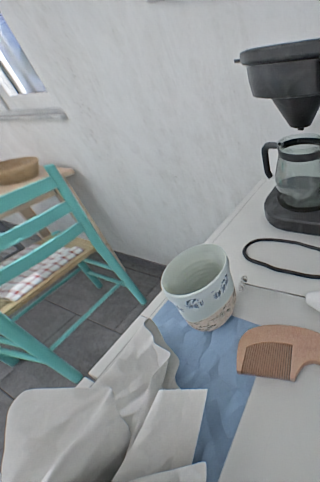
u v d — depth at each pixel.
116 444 0.171
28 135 1.089
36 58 0.802
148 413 0.176
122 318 1.100
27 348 0.745
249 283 0.339
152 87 0.695
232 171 0.760
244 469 0.181
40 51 0.778
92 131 0.906
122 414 0.208
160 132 0.781
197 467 0.155
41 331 1.079
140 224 1.163
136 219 1.150
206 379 0.237
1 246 0.666
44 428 0.176
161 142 0.805
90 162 1.026
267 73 0.301
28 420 0.176
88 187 1.150
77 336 1.041
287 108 0.359
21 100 1.025
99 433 0.162
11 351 0.873
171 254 1.216
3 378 0.916
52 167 0.766
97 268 1.420
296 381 0.229
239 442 0.195
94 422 0.166
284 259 0.376
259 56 0.285
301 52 0.265
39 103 0.991
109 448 0.166
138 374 0.239
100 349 0.980
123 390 0.233
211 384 0.232
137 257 1.382
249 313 0.297
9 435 0.175
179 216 1.005
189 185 0.873
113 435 0.170
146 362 0.236
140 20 0.597
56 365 0.812
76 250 0.921
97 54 0.702
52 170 0.768
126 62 0.681
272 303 0.307
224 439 0.196
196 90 0.648
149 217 1.097
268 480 0.175
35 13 0.703
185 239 1.087
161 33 0.596
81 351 0.980
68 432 0.182
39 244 1.015
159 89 0.690
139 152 0.874
